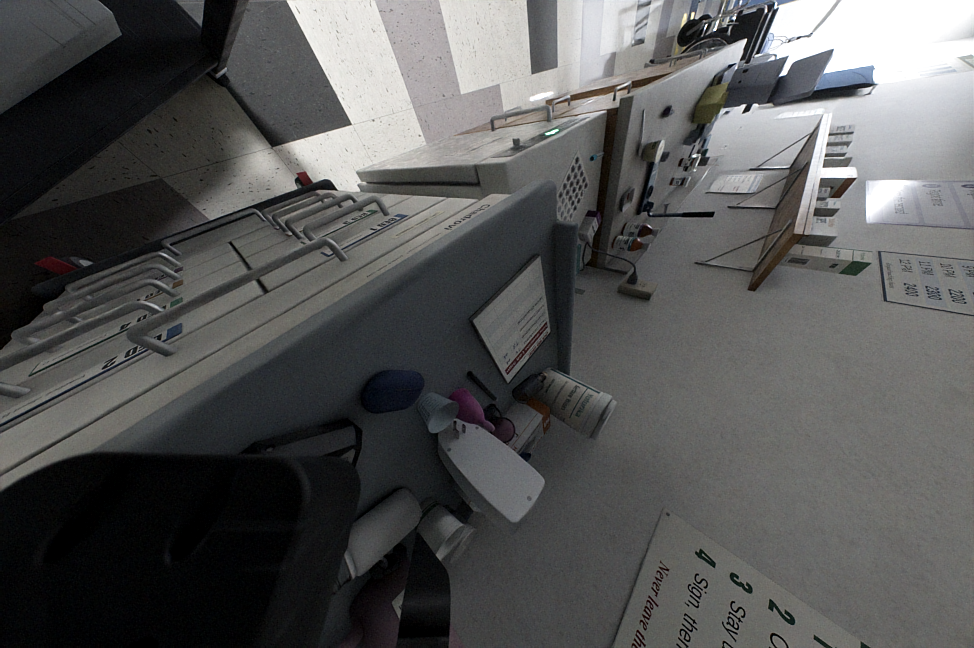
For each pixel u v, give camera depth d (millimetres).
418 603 94
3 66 354
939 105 1579
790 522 443
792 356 651
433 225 316
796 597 383
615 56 1930
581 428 497
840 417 537
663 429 592
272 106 751
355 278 249
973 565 374
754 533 443
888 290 727
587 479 553
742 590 398
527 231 302
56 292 522
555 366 644
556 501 536
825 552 411
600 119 662
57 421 181
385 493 305
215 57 534
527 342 423
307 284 264
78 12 375
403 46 926
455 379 317
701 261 980
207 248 498
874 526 420
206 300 219
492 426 298
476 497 269
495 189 537
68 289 372
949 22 2687
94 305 284
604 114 666
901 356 597
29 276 582
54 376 234
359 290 201
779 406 576
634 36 2010
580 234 839
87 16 381
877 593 374
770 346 683
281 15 695
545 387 546
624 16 1812
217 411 145
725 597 396
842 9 2980
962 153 1148
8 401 218
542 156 548
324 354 177
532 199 285
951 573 373
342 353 187
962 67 2006
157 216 679
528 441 481
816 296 765
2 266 555
